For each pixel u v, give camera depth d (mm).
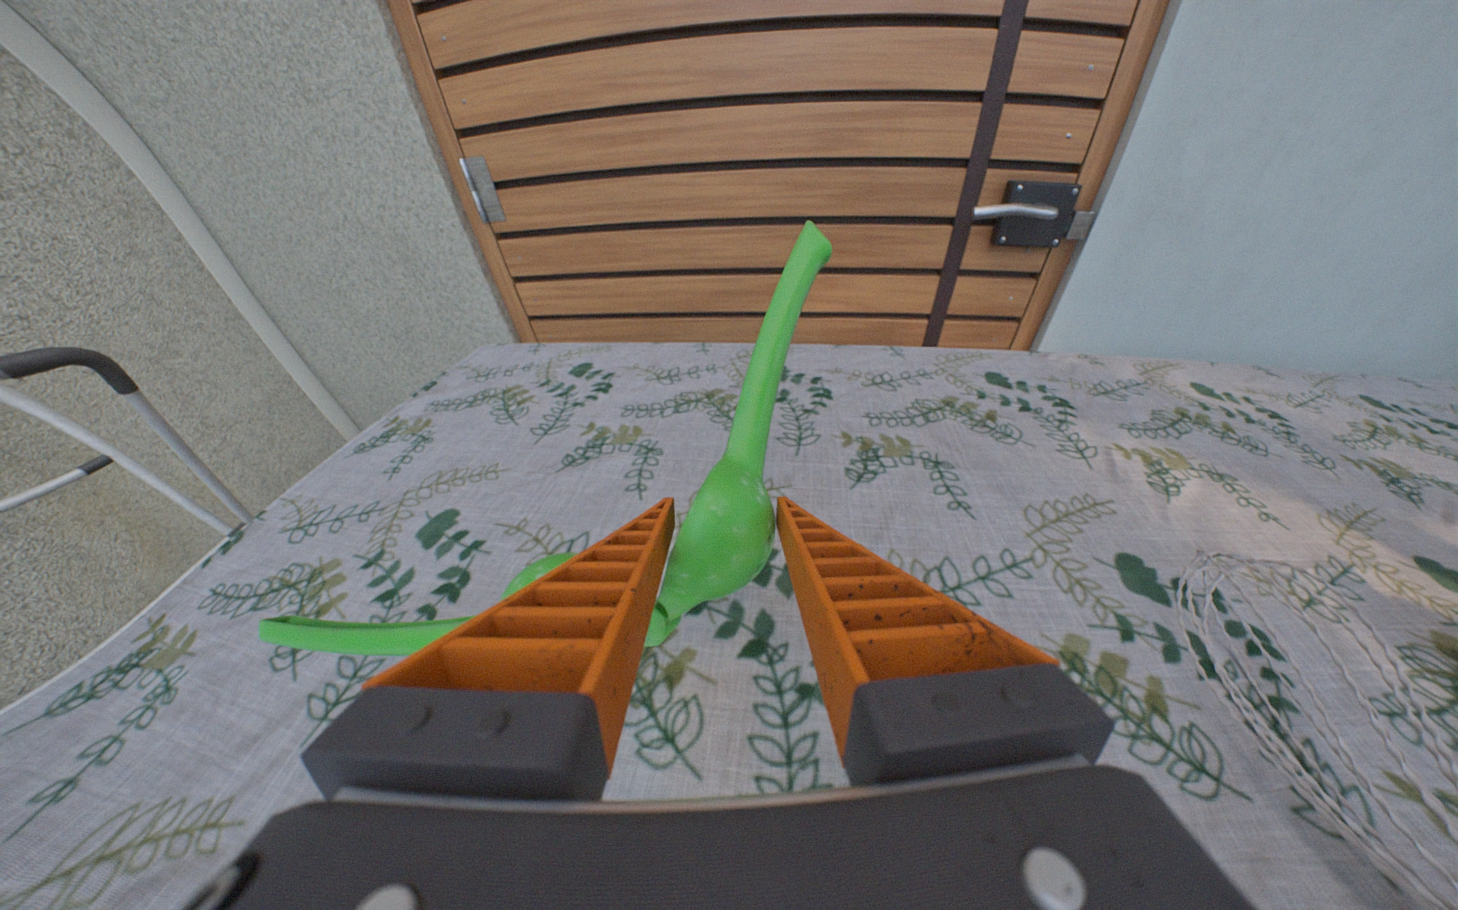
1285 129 401
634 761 159
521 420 373
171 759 144
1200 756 143
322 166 549
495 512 278
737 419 153
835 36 434
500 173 571
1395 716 140
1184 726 153
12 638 427
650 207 592
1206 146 433
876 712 54
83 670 173
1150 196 485
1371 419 326
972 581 221
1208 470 282
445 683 64
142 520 556
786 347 164
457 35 450
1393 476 261
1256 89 382
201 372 644
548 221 618
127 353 530
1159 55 385
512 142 540
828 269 647
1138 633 189
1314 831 116
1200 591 204
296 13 410
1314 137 399
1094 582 215
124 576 529
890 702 55
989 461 302
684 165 561
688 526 124
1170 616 194
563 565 94
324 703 172
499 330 746
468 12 432
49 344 449
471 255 645
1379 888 104
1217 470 281
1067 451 308
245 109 488
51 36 435
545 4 427
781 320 163
